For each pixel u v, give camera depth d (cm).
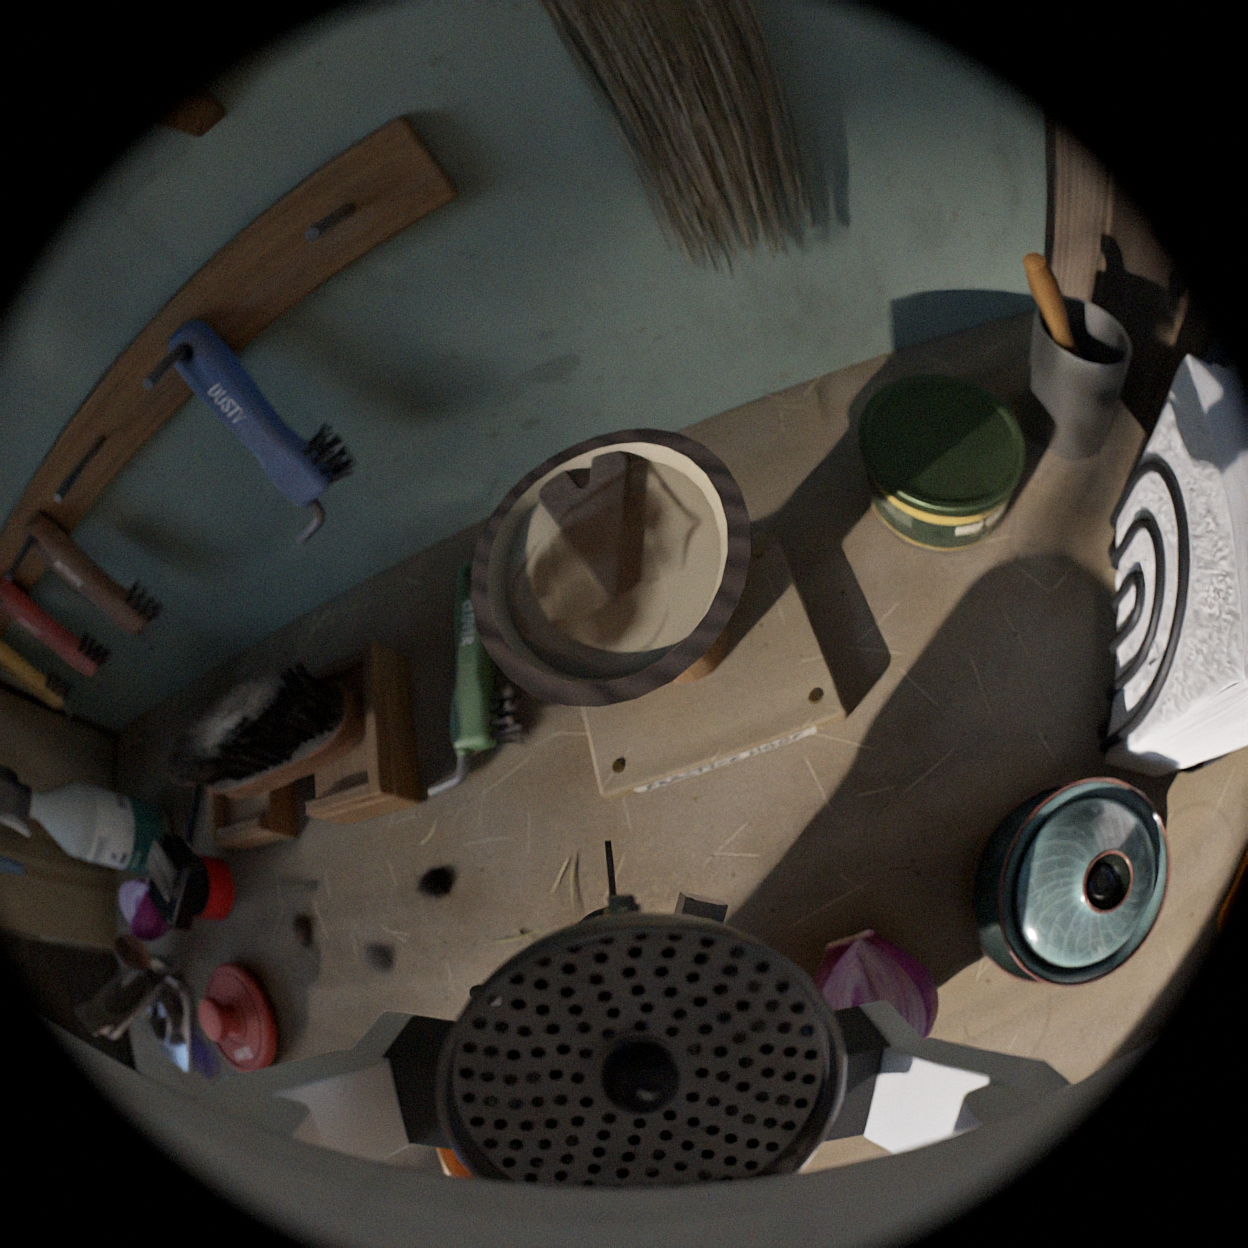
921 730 31.3
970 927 25.8
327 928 41.0
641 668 21.9
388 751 40.7
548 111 22.6
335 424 37.8
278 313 27.5
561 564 24.1
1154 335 41.0
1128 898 17.4
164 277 23.6
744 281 34.6
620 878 34.8
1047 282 21.9
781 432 42.6
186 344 25.0
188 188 19.6
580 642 23.3
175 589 46.9
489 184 25.9
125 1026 35.2
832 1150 22.9
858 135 24.8
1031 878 20.5
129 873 55.0
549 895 35.9
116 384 26.5
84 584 35.7
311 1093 5.3
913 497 30.6
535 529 26.4
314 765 42.1
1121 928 17.2
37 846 49.7
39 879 47.8
